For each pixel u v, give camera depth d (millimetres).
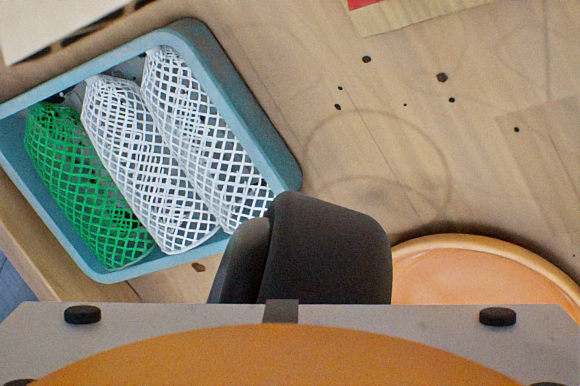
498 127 575
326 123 616
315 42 586
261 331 90
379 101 594
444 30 552
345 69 590
